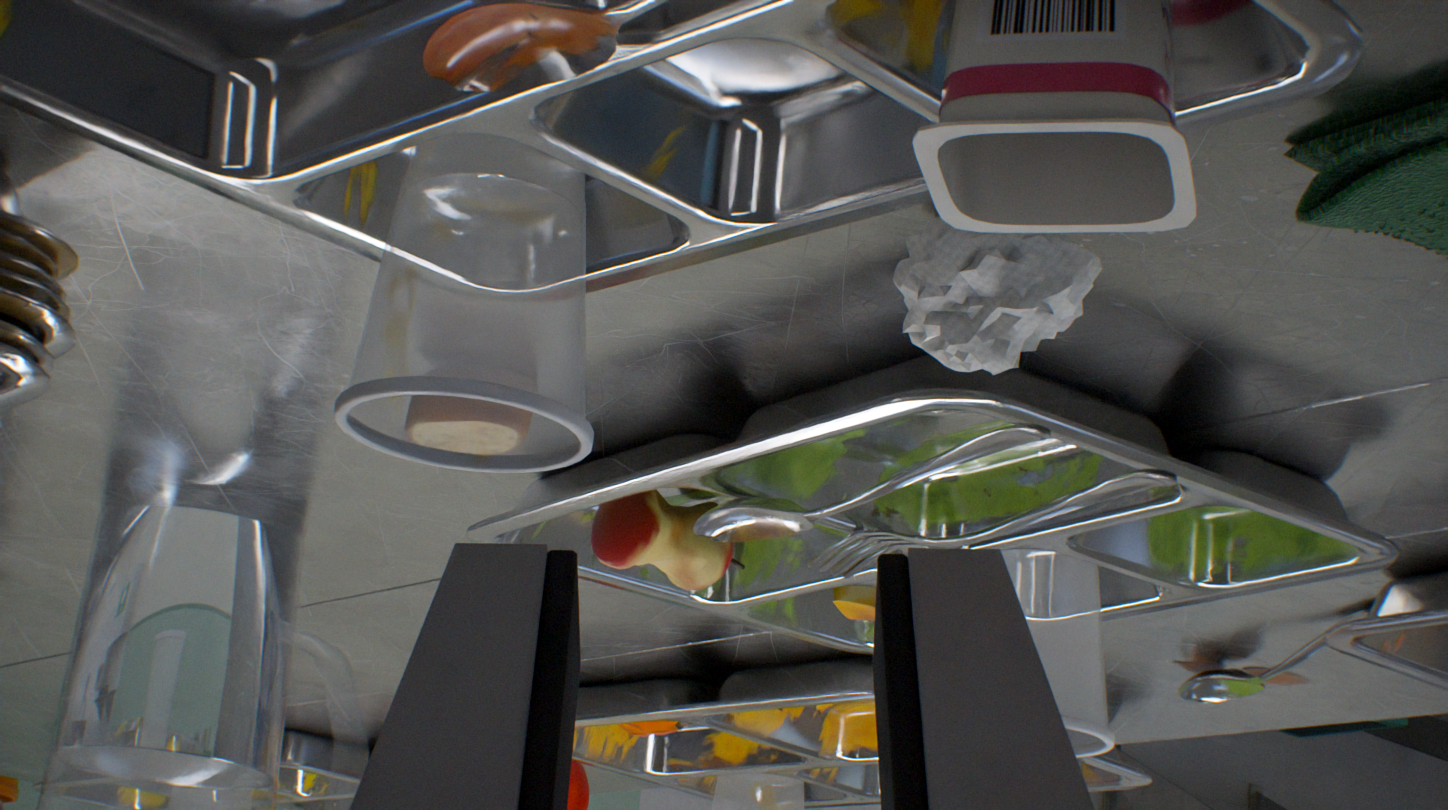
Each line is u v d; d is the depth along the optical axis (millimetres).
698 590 1179
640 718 1449
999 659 160
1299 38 614
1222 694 1345
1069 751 152
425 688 157
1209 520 1072
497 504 1165
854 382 942
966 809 148
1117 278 838
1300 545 1041
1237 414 954
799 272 859
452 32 630
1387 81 687
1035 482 1022
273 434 1093
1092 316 872
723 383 975
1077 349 904
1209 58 641
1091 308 865
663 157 728
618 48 644
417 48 698
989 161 638
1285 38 623
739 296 885
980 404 878
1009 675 158
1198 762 4795
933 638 162
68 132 803
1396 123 700
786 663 1417
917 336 810
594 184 790
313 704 1657
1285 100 637
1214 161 745
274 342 978
